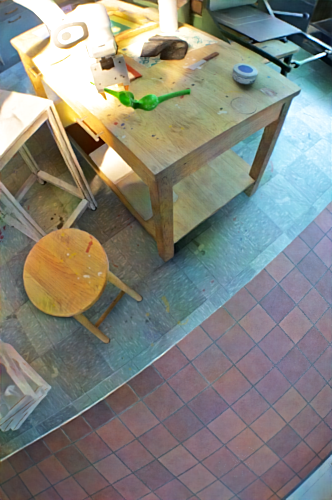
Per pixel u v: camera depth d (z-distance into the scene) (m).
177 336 1.437
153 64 1.010
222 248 1.610
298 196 1.730
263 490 1.075
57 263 0.961
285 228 1.648
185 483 1.121
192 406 1.298
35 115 0.919
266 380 1.332
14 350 1.390
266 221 1.668
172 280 1.549
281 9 2.248
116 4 1.349
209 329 1.446
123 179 1.553
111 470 1.154
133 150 0.834
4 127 0.909
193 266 1.575
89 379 1.357
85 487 1.103
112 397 1.321
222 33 1.173
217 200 1.520
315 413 1.234
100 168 1.593
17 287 1.547
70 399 1.312
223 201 1.517
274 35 1.127
